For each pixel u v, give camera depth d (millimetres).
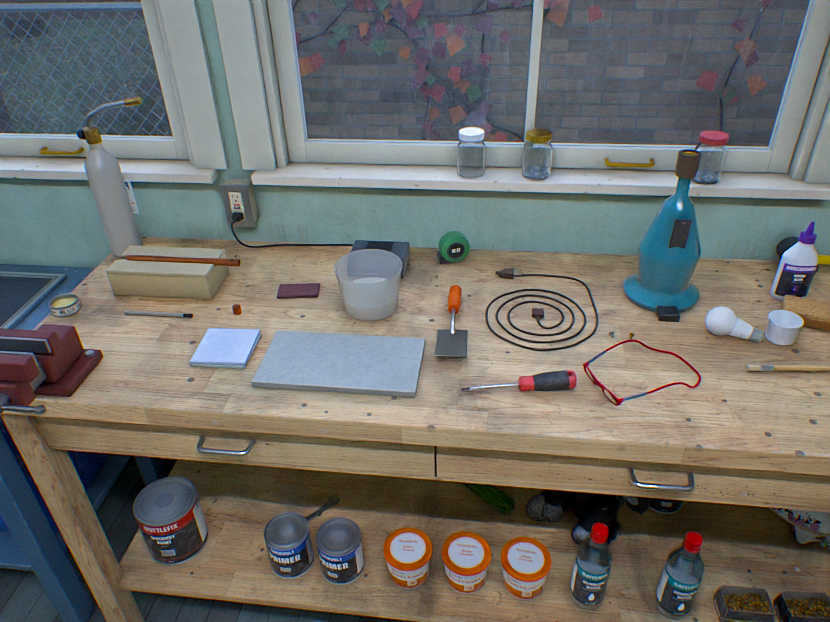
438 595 1571
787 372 1203
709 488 1163
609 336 1308
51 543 1641
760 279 1462
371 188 1617
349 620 1792
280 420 1152
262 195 1667
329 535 1582
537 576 1502
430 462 1219
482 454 1189
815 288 1426
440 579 1606
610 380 1200
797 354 1244
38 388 1203
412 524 1740
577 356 1259
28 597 1877
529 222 1613
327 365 1240
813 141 1419
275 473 1899
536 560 1537
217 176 1637
